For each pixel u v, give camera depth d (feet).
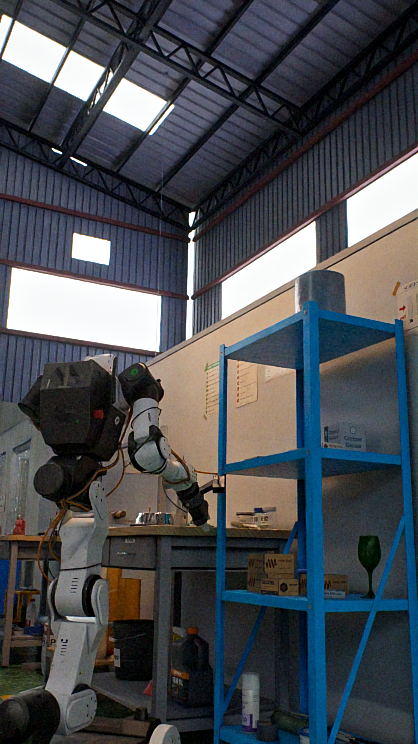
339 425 8.530
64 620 8.099
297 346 9.123
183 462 8.102
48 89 41.074
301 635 9.413
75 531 8.167
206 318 46.475
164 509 13.696
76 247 45.718
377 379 8.965
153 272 47.835
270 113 39.861
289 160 39.029
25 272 43.596
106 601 8.078
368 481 8.866
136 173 47.898
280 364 9.999
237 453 11.859
